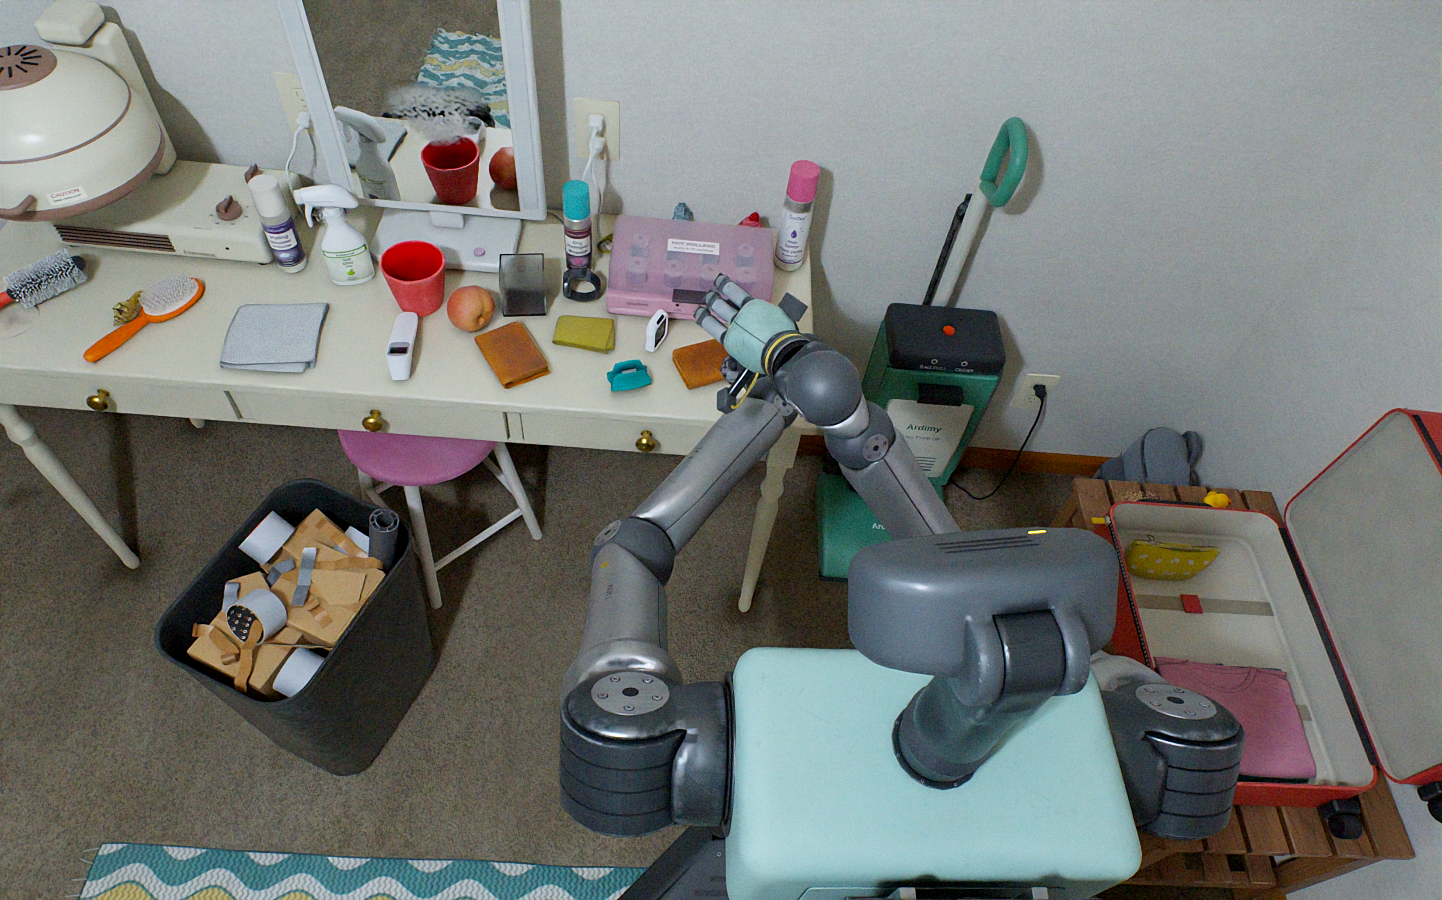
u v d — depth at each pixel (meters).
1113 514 1.709
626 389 1.501
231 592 1.531
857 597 0.570
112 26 1.454
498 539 2.179
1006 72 1.538
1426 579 1.360
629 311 1.603
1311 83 1.531
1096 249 1.836
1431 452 1.364
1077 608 0.547
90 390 1.524
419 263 1.589
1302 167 1.664
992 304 1.968
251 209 1.607
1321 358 1.773
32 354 1.464
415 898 1.692
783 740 0.683
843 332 2.052
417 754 1.857
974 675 0.528
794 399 0.921
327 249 1.545
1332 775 1.482
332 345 1.527
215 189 1.632
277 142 1.698
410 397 1.476
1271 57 1.497
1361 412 1.656
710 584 2.151
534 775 1.851
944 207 1.767
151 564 2.065
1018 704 0.548
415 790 1.814
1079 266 1.874
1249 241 1.805
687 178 1.735
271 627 1.472
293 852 1.723
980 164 1.686
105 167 1.350
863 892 0.670
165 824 1.735
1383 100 1.549
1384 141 1.613
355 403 1.527
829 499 2.220
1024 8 1.449
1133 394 2.187
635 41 1.518
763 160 1.697
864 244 1.848
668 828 1.809
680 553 2.196
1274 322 1.925
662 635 0.894
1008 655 0.524
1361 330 1.670
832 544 2.155
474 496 2.247
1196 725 0.739
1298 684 1.580
